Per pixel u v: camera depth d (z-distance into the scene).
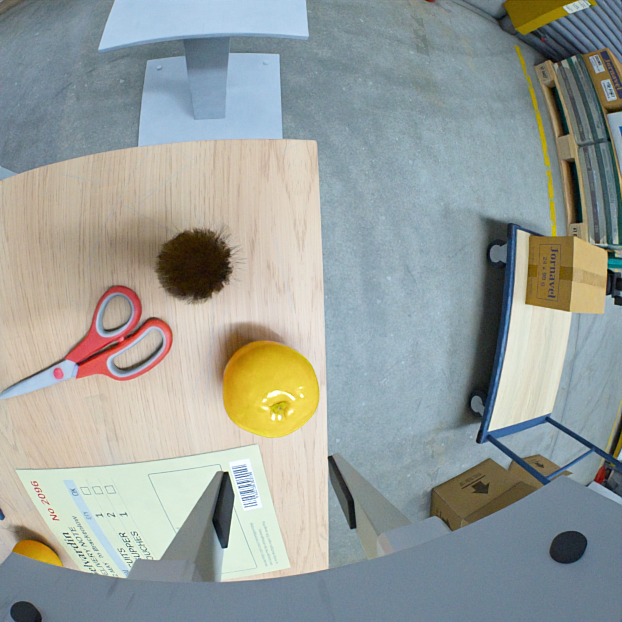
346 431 1.173
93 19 0.627
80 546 0.259
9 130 0.649
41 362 0.227
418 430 1.266
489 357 1.307
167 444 0.270
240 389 0.215
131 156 0.221
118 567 0.276
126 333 0.238
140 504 0.271
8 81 0.575
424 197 1.093
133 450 0.263
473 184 1.140
